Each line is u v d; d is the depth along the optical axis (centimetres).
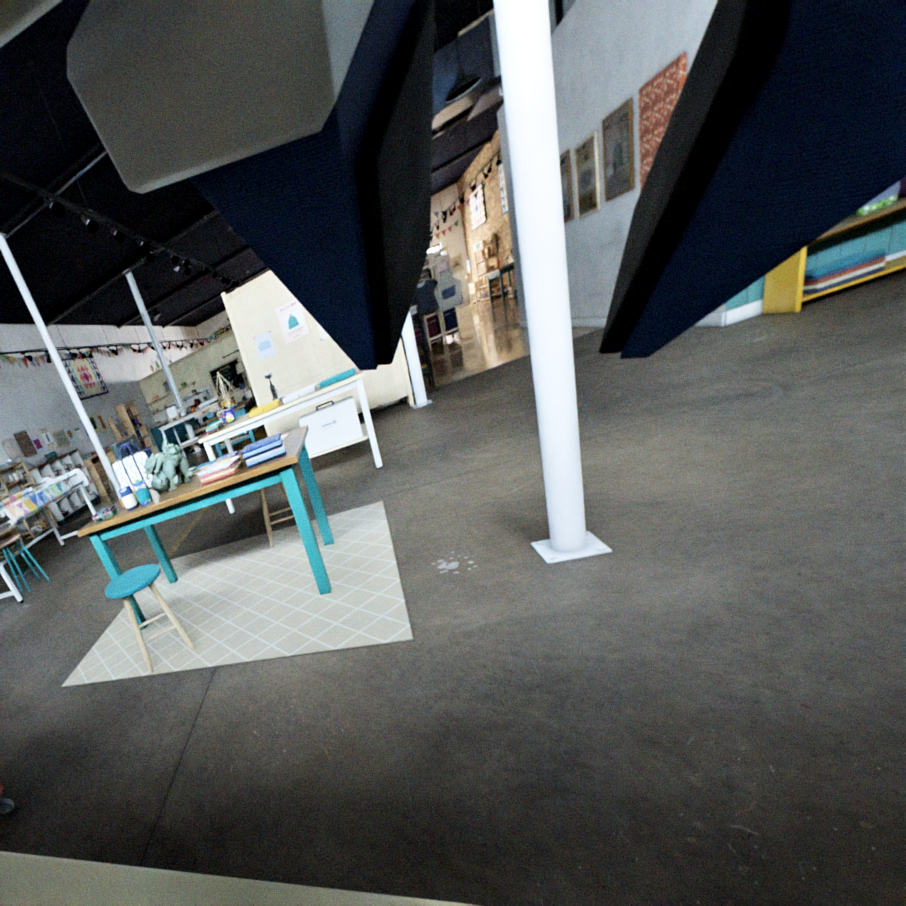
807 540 138.3
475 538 218.3
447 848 104.0
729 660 115.6
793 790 88.1
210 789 148.1
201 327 2148.6
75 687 252.6
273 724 162.8
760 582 132.1
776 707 101.9
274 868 116.4
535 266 143.0
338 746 142.3
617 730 111.7
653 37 341.5
